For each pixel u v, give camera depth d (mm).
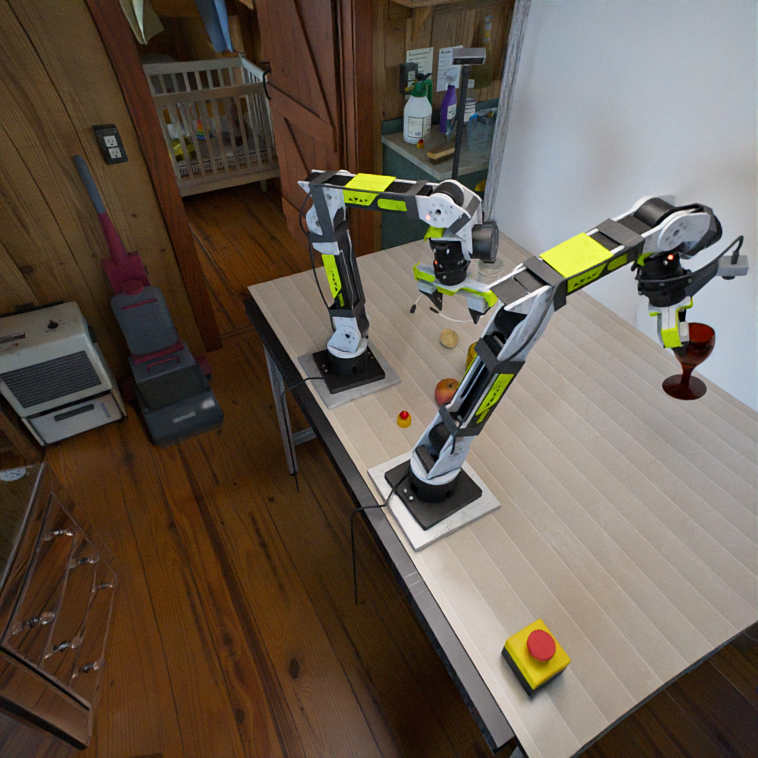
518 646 786
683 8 1106
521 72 1498
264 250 3433
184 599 1794
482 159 2283
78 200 2001
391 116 2450
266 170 3421
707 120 1110
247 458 2220
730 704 1630
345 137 2479
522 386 1259
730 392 1248
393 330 1406
